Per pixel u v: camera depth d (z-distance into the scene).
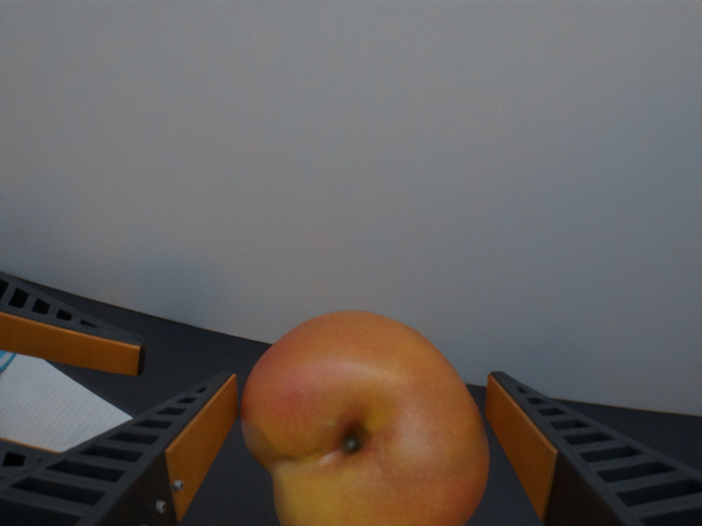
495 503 0.381
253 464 0.408
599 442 0.092
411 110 0.316
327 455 0.135
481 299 0.407
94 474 0.083
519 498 0.384
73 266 0.524
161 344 0.510
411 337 0.149
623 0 0.230
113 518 0.069
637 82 0.259
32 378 0.457
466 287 0.402
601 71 0.263
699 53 0.233
